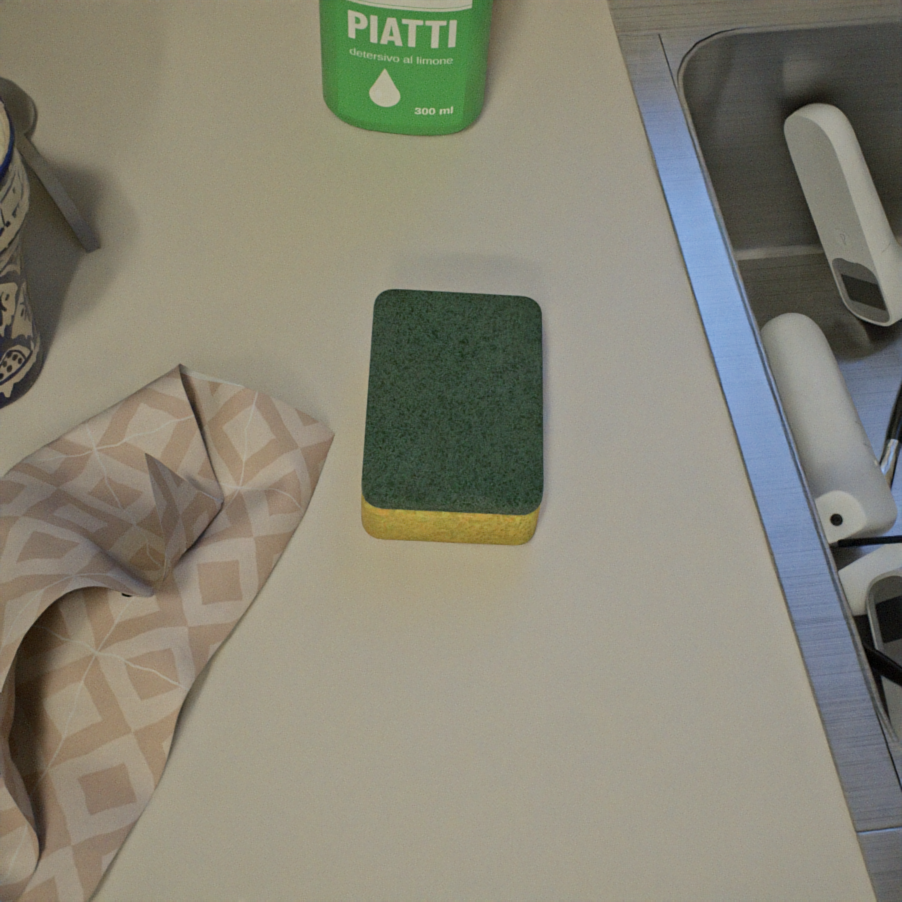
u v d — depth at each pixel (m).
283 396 0.551
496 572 0.517
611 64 0.661
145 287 0.575
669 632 0.508
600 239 0.604
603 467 0.544
